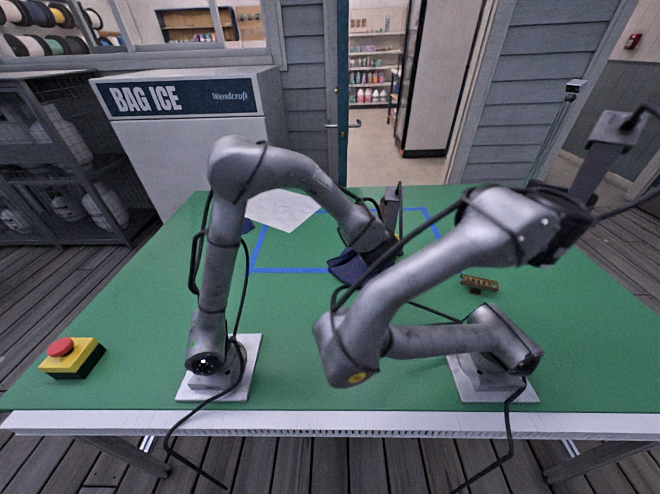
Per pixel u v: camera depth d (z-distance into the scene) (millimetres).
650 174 2263
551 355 558
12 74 1579
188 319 665
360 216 401
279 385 528
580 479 937
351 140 4260
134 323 661
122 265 1961
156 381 543
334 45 1699
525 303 668
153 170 1557
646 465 962
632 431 451
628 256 1848
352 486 942
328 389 519
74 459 1034
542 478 943
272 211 1081
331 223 996
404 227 958
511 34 1656
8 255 2116
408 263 261
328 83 1838
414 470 971
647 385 506
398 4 5342
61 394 530
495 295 692
